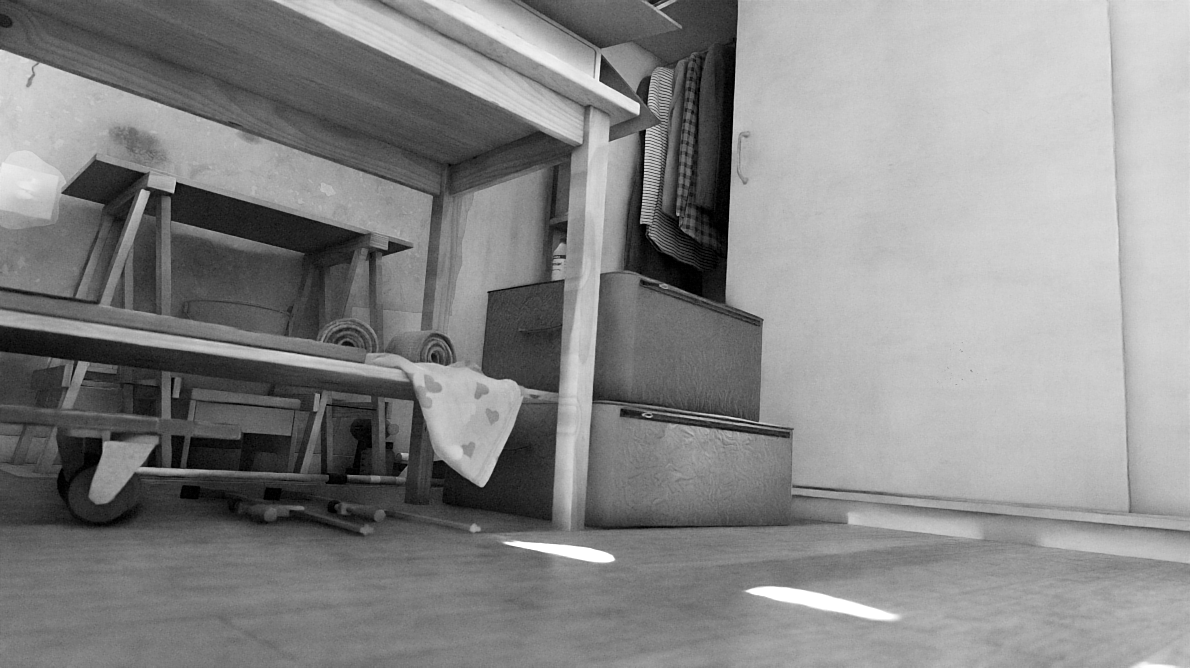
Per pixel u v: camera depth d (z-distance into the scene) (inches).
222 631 17.23
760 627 21.91
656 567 33.22
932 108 75.57
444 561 30.53
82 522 33.51
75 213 83.99
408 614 20.35
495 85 46.66
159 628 17.10
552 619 21.00
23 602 18.65
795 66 88.22
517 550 35.73
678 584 28.85
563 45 53.83
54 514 37.03
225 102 52.13
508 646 17.70
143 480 65.81
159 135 90.47
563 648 17.87
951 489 68.41
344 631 18.02
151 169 73.06
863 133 80.54
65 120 83.92
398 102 53.49
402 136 59.29
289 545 31.99
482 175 60.90
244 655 15.46
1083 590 35.72
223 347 36.01
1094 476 60.87
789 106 87.89
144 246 88.55
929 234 73.69
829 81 84.60
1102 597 33.71
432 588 24.41
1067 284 64.49
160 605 19.36
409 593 23.30
